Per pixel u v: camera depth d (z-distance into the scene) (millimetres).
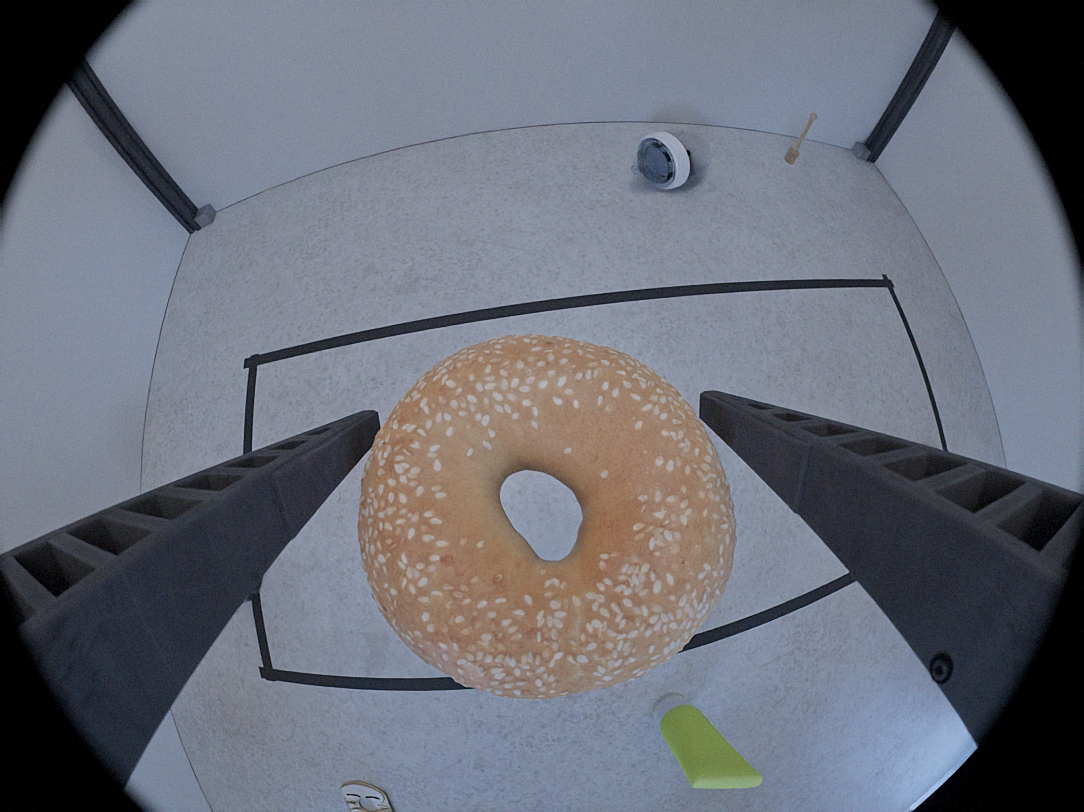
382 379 399
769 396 383
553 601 71
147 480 366
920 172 417
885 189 502
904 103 361
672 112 504
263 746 269
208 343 423
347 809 249
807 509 54
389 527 74
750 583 327
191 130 344
